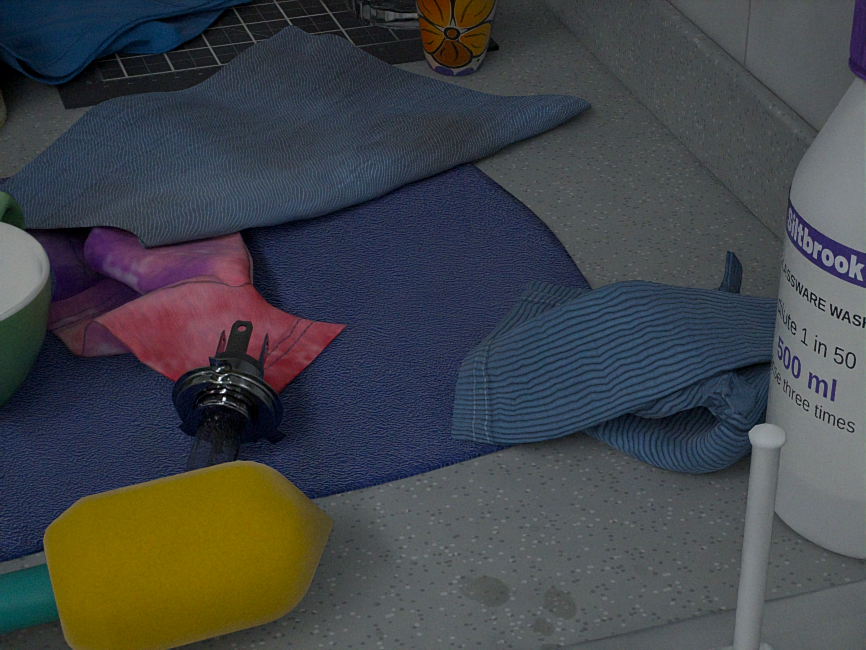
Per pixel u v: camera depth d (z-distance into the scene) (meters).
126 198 0.883
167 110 0.964
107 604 0.616
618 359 0.728
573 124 1.001
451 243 0.892
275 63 1.053
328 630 0.664
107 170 0.913
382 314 0.839
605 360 0.730
